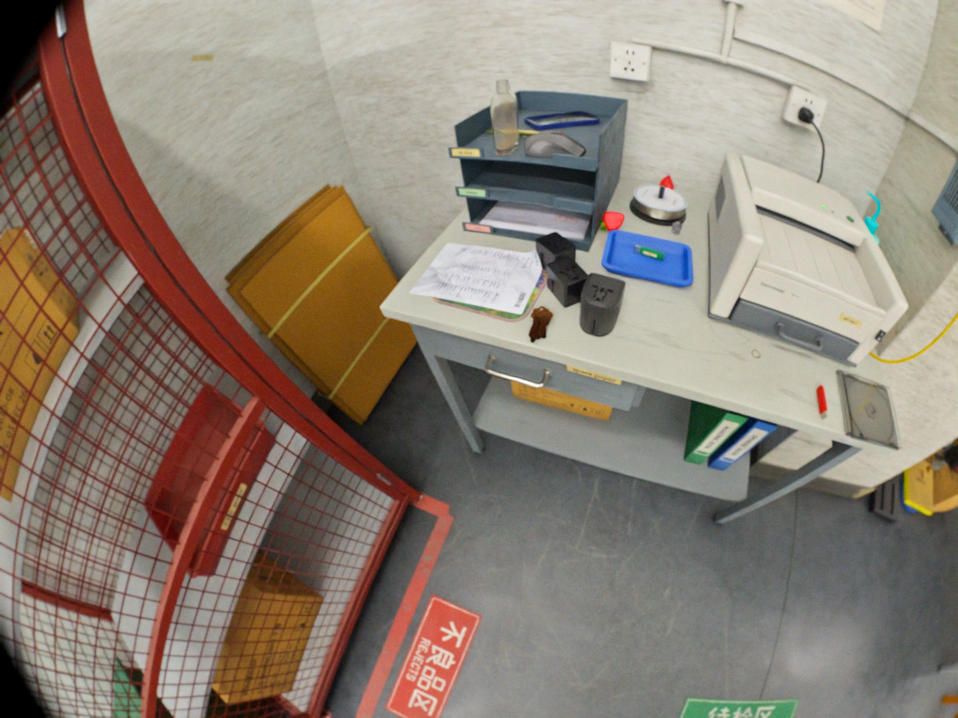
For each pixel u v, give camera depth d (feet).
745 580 2.933
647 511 3.465
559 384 1.972
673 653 2.585
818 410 1.412
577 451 3.302
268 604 1.865
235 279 2.354
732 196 1.559
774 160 2.050
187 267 0.868
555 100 2.184
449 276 1.937
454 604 2.945
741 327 1.672
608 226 2.088
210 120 1.492
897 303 1.102
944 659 1.385
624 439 3.356
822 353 1.556
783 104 1.662
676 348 1.635
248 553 1.482
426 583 3.060
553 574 3.134
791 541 3.099
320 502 3.187
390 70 2.313
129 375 1.424
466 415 3.145
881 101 1.185
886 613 2.268
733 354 1.610
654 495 3.560
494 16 1.778
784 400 1.453
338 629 2.368
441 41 2.023
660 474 3.140
